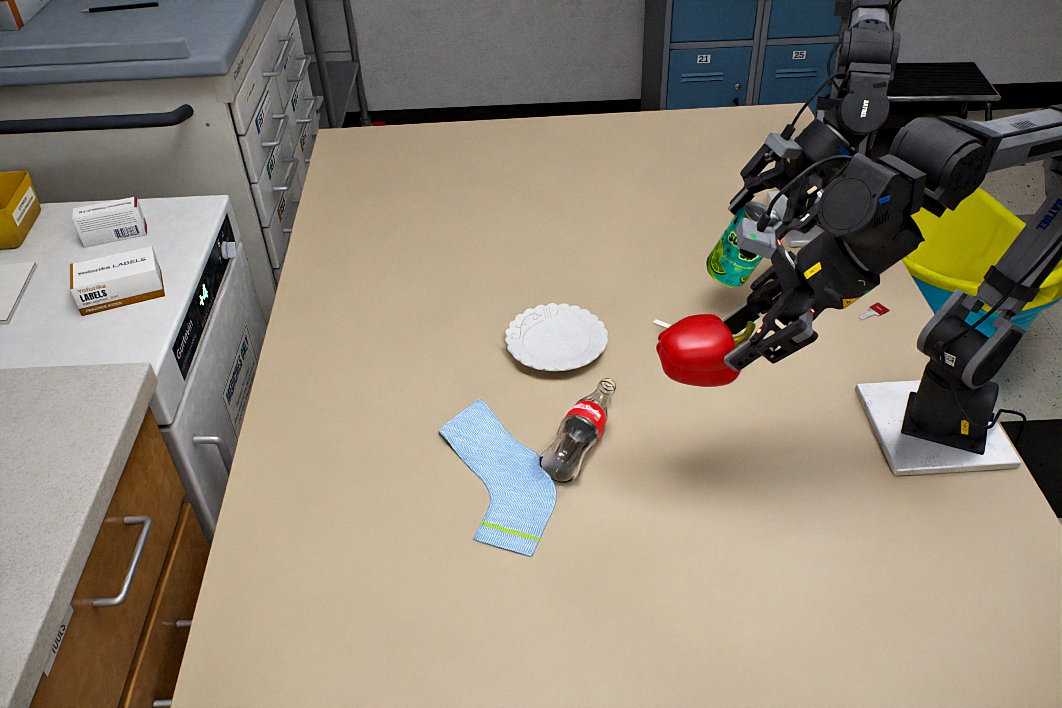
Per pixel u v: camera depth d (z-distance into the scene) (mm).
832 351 1332
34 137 1704
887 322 1377
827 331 1366
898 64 3338
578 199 1663
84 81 1607
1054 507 2097
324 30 3276
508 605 1031
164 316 1360
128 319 1357
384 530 1116
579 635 1000
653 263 1509
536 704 942
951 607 1010
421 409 1271
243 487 1175
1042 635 980
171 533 1295
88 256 1485
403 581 1060
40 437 1101
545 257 1532
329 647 999
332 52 3246
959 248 2604
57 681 972
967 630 988
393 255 1551
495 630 1008
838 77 1233
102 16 1744
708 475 1164
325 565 1080
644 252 1533
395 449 1216
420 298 1459
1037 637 978
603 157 1774
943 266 2657
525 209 1644
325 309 1446
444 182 1724
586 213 1628
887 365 1306
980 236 2541
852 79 1155
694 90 2978
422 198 1684
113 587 1111
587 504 1136
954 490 1132
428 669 975
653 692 947
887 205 835
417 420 1255
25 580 946
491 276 1497
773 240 918
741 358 971
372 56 3344
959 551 1065
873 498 1127
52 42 1657
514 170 1748
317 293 1478
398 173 1754
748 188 1303
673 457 1189
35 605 923
